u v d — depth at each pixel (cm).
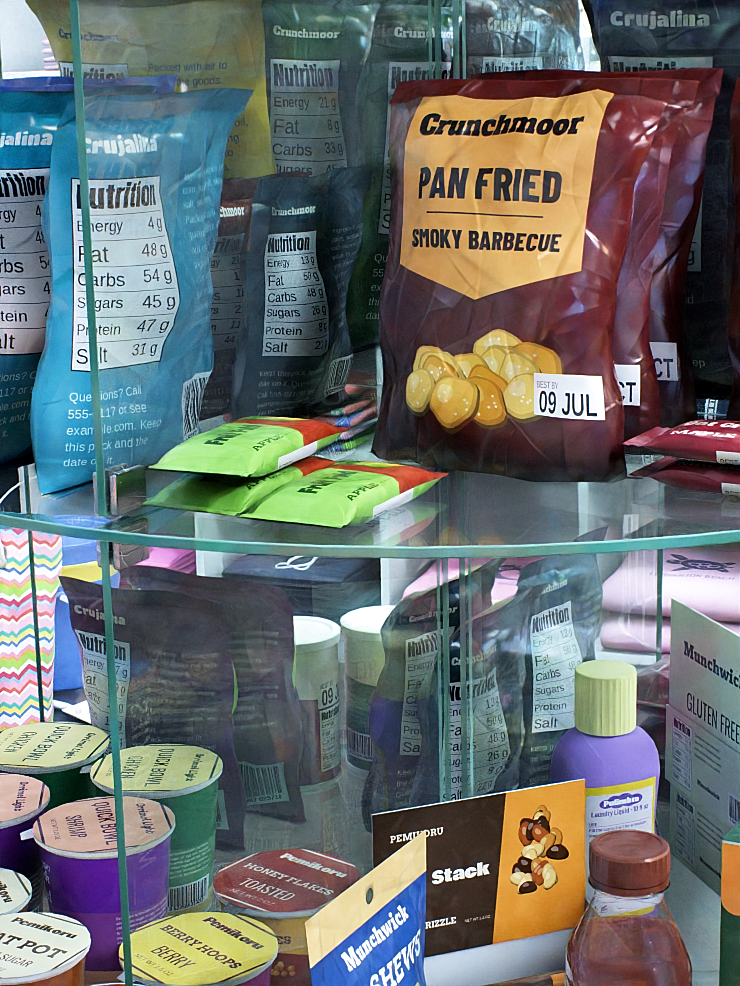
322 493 92.6
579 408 99.4
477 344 100.3
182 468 93.7
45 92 103.0
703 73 111.3
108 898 126.6
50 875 127.8
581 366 99.4
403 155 103.7
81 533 94.4
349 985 99.1
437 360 101.9
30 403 107.2
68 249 98.8
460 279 101.4
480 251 100.5
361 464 98.0
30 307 104.2
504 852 125.4
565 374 99.5
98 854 125.2
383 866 103.2
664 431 101.4
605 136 97.9
